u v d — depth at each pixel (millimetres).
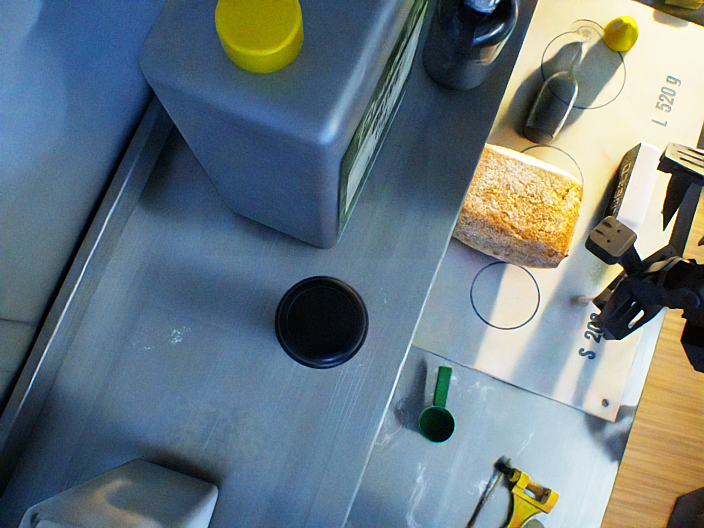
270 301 534
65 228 478
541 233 898
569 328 988
